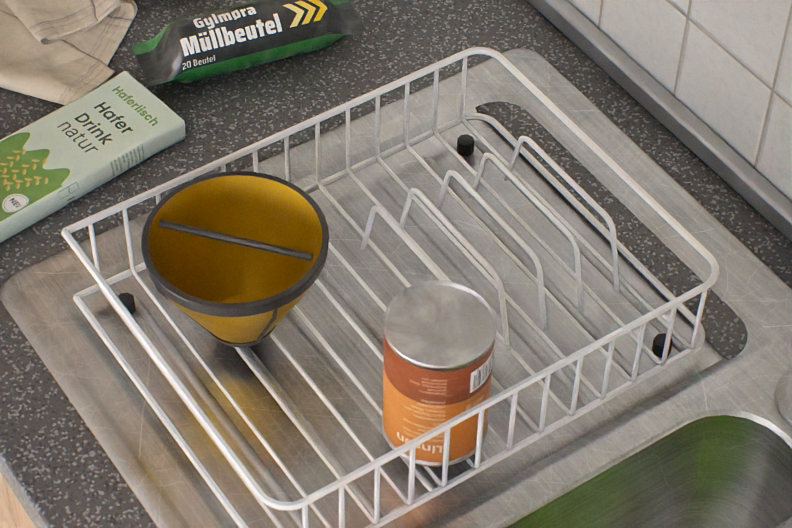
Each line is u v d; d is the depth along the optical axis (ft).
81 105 4.837
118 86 4.885
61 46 5.066
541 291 4.312
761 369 4.358
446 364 3.853
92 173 4.673
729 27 4.569
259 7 4.948
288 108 4.939
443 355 3.869
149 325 4.435
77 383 4.287
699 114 4.843
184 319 4.456
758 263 4.576
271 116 4.917
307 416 4.267
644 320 4.099
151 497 4.077
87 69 5.003
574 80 5.033
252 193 4.326
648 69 4.960
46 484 4.111
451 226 4.323
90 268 4.170
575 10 5.119
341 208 4.634
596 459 4.174
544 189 4.772
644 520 4.431
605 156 4.439
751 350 4.397
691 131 4.812
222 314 4.037
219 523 4.041
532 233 4.590
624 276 4.575
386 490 4.133
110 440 4.179
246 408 4.280
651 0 4.810
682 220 4.677
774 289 4.522
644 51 4.940
